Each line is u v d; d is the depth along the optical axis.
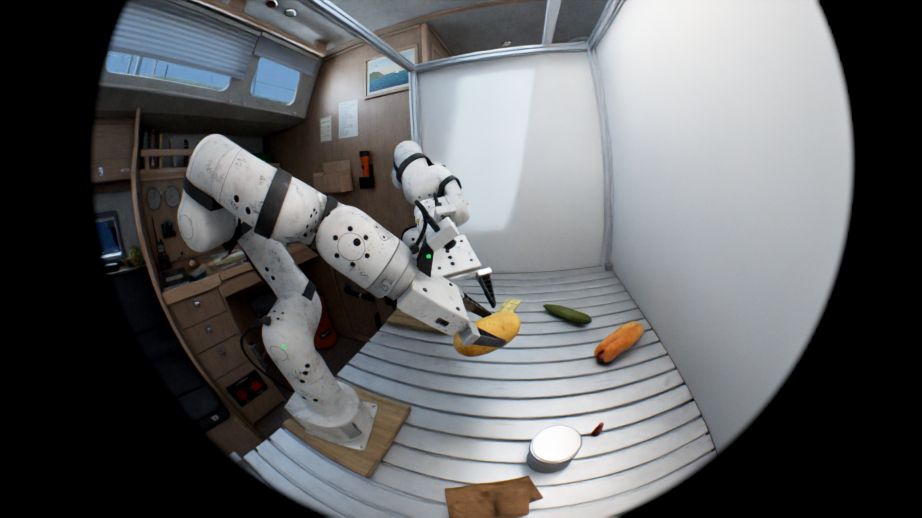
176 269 0.367
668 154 0.417
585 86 0.838
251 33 0.673
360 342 1.257
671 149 0.403
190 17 0.302
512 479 0.106
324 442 0.134
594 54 0.795
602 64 0.756
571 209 0.866
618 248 0.736
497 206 0.927
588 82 0.835
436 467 0.142
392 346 0.496
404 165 0.578
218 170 0.160
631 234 0.630
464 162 0.949
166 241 0.404
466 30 1.227
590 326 0.500
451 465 0.149
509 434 0.218
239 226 0.221
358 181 1.203
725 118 0.219
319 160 1.266
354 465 0.104
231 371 0.332
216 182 0.157
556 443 0.146
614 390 0.260
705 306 0.227
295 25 0.819
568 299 0.665
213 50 0.509
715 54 0.209
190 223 0.133
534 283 0.809
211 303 0.425
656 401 0.179
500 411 0.280
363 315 1.254
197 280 0.390
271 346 0.162
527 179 0.900
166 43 0.233
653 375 0.251
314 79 1.252
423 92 0.977
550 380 0.346
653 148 0.486
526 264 0.909
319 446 0.118
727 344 0.127
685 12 0.247
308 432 0.140
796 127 0.071
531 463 0.132
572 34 1.282
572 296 0.673
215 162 0.159
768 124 0.125
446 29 1.195
